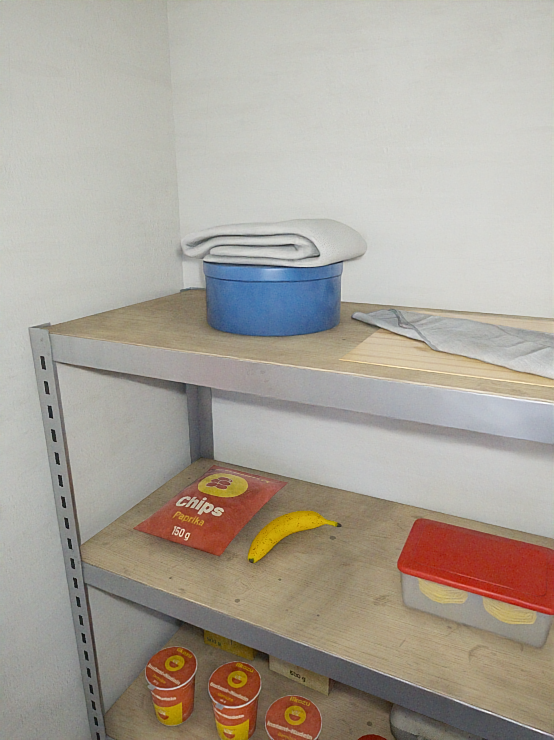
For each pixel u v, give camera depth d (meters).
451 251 0.869
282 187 0.963
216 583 0.816
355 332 0.742
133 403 1.022
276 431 1.118
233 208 1.017
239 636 0.756
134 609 1.109
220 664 1.134
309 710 0.915
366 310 0.886
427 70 0.812
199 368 0.654
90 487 0.947
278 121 0.933
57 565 0.900
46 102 0.766
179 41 0.970
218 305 0.742
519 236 0.820
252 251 0.708
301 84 0.898
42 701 0.910
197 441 1.201
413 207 0.875
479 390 0.518
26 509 0.827
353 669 0.682
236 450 1.178
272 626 0.734
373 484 1.053
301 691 1.071
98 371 0.927
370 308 0.902
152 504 1.028
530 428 0.504
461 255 0.864
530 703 0.620
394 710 0.968
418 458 0.996
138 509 1.011
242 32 0.917
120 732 0.991
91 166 0.855
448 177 0.840
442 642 0.706
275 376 0.610
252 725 0.969
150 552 0.888
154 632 1.186
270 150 0.954
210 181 1.022
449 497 0.991
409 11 0.800
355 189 0.908
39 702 0.904
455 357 0.619
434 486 0.997
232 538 0.873
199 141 1.009
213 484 0.975
